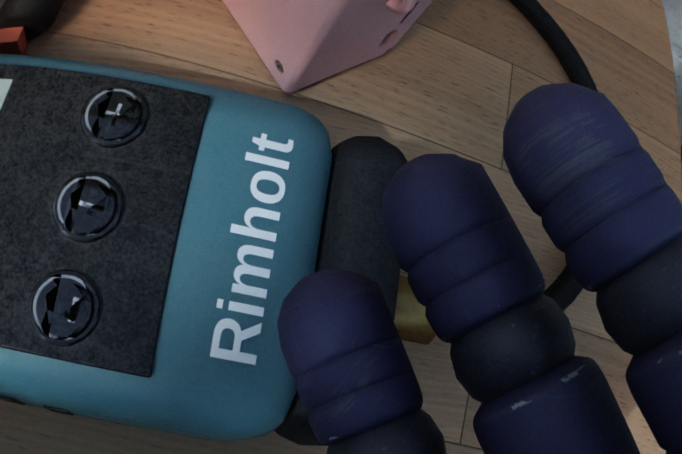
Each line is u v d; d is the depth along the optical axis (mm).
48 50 163
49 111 117
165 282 121
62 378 115
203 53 179
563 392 76
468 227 79
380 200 141
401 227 82
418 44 204
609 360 210
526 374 78
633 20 246
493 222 80
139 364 117
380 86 196
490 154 206
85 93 120
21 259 112
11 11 141
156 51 174
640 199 64
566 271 196
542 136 66
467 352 81
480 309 78
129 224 120
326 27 150
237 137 130
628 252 64
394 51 200
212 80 179
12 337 110
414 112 199
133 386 119
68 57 165
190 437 164
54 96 118
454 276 79
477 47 212
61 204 115
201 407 123
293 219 133
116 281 118
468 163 82
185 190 125
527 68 218
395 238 84
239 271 126
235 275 126
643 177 64
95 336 115
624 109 232
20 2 140
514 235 81
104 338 116
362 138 145
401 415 84
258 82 183
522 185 71
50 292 112
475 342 80
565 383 76
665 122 239
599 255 66
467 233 79
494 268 79
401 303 153
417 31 205
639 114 234
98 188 118
